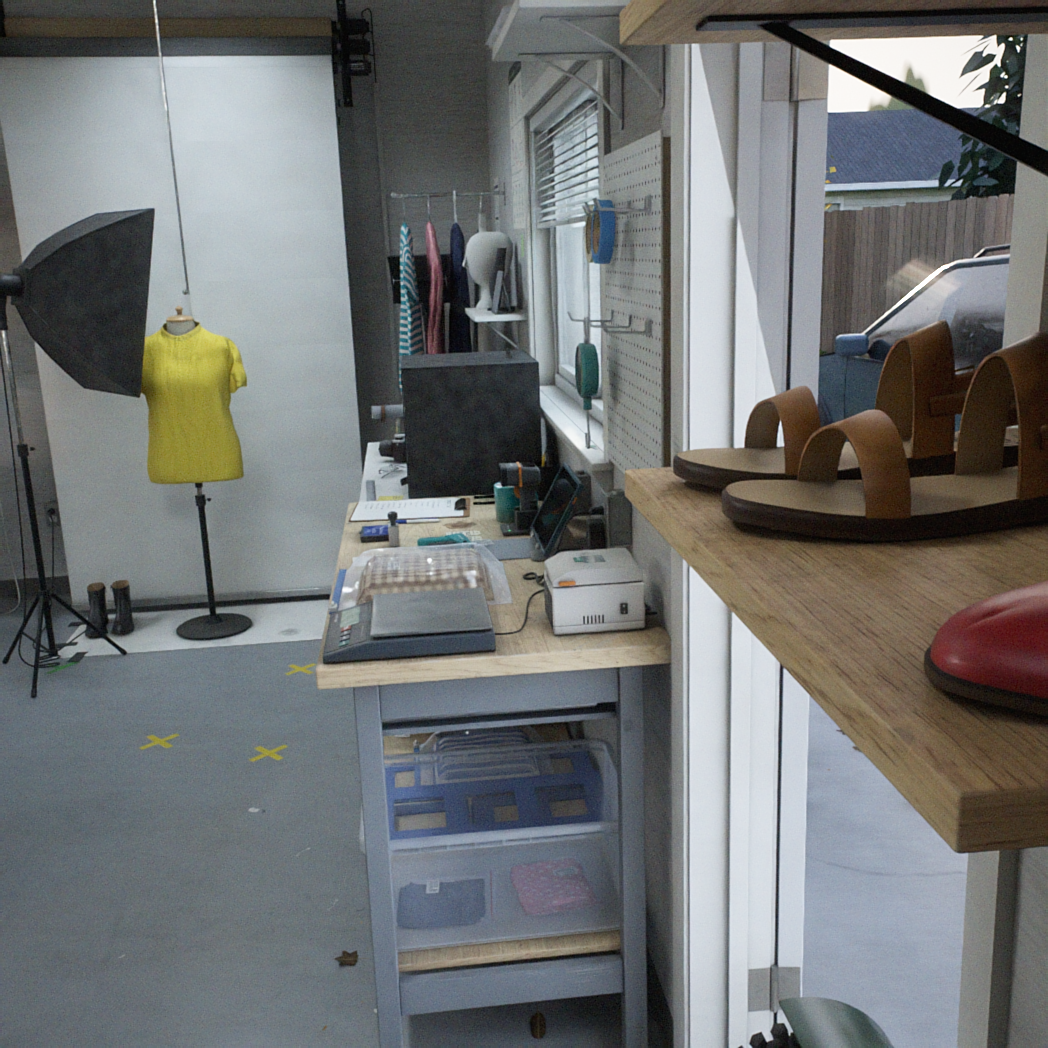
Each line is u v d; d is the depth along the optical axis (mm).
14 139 4611
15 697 4198
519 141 3899
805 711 1913
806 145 1688
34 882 2950
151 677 4343
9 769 3607
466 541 2577
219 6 4895
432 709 1999
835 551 511
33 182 4658
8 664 4544
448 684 1991
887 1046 765
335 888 2862
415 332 4485
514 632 1998
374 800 2017
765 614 439
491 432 3273
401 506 3057
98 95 4607
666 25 595
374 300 5268
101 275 4132
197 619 4926
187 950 2635
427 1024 2354
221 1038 2339
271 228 4805
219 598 5162
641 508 666
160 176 4706
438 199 5191
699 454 671
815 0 548
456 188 5188
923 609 429
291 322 4908
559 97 2956
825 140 1684
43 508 5326
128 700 4127
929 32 652
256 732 3808
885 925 2637
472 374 3225
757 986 2042
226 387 4587
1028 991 862
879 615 424
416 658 1930
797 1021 761
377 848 2041
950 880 2810
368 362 5334
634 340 2045
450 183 5180
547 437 3621
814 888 2792
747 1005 2051
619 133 2188
